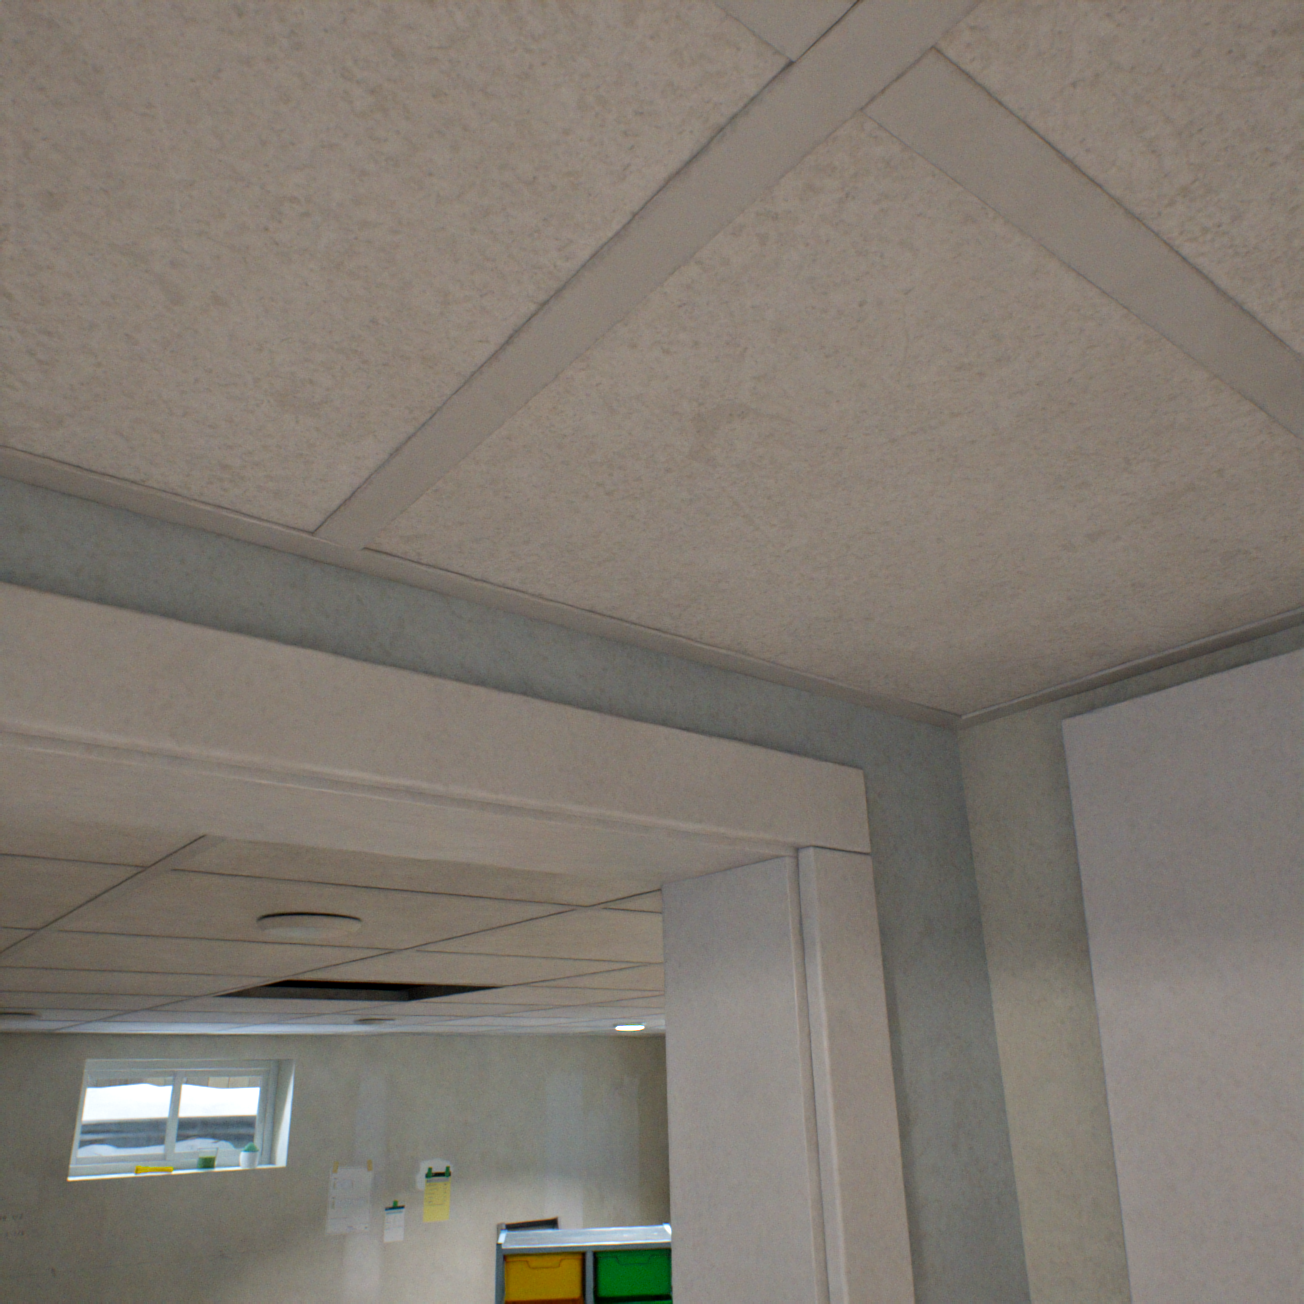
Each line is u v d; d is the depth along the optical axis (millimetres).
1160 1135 597
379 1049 5308
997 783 775
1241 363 396
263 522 488
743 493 480
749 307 364
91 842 1107
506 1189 5490
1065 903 714
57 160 298
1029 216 325
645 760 596
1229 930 599
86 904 1451
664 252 335
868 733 747
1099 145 303
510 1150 5568
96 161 299
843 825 681
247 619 492
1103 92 287
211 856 1187
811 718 714
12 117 284
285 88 279
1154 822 652
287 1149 4905
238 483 460
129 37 264
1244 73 282
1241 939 593
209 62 271
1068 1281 659
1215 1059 585
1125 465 466
